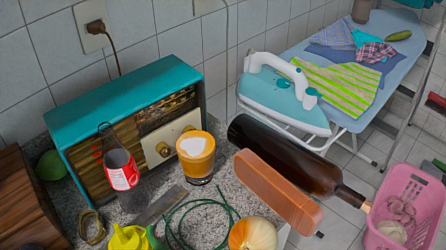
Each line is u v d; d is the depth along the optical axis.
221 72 1.026
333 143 1.905
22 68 0.536
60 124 0.481
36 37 0.530
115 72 0.722
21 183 0.443
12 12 0.467
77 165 0.487
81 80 0.660
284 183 0.536
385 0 1.764
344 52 1.030
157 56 0.796
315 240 1.414
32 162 0.625
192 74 0.584
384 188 1.357
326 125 0.732
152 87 0.555
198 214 0.572
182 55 0.861
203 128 0.669
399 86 1.580
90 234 0.528
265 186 0.559
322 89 0.862
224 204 0.584
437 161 1.686
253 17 1.005
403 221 1.418
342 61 0.983
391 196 1.533
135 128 0.548
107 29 0.640
